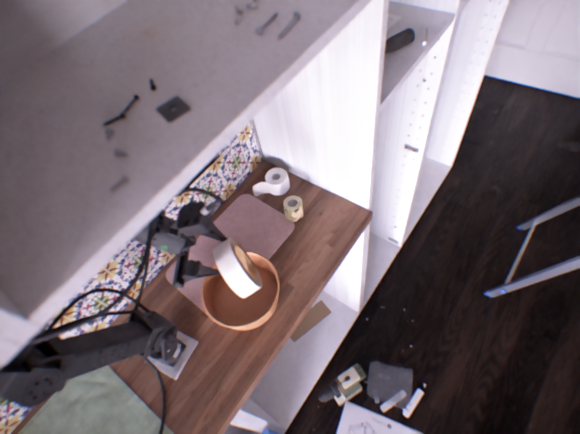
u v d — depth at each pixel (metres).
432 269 1.812
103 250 0.317
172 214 0.911
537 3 2.051
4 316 0.270
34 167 0.388
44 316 0.298
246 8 0.510
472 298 1.705
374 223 1.781
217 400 0.773
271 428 1.211
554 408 1.427
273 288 0.885
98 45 0.514
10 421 0.785
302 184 1.061
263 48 0.448
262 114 0.954
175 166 0.358
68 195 0.357
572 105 2.259
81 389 0.827
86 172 0.372
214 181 0.988
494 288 1.651
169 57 0.469
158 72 0.454
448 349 1.600
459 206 1.985
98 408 0.799
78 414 0.798
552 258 1.753
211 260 0.961
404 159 1.318
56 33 0.523
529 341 1.570
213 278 0.890
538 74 2.310
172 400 0.786
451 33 0.889
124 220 0.329
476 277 1.757
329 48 0.658
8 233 0.341
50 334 0.456
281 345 0.833
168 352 0.757
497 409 1.453
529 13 2.109
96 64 0.486
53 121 0.429
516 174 2.043
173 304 0.911
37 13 0.494
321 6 0.483
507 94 2.392
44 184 0.371
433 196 2.045
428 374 1.558
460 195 2.022
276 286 0.887
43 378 0.500
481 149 2.176
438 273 1.796
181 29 0.504
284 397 1.503
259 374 0.794
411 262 1.848
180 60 0.461
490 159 2.126
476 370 1.539
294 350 1.600
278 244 0.957
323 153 0.915
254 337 0.835
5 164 0.399
